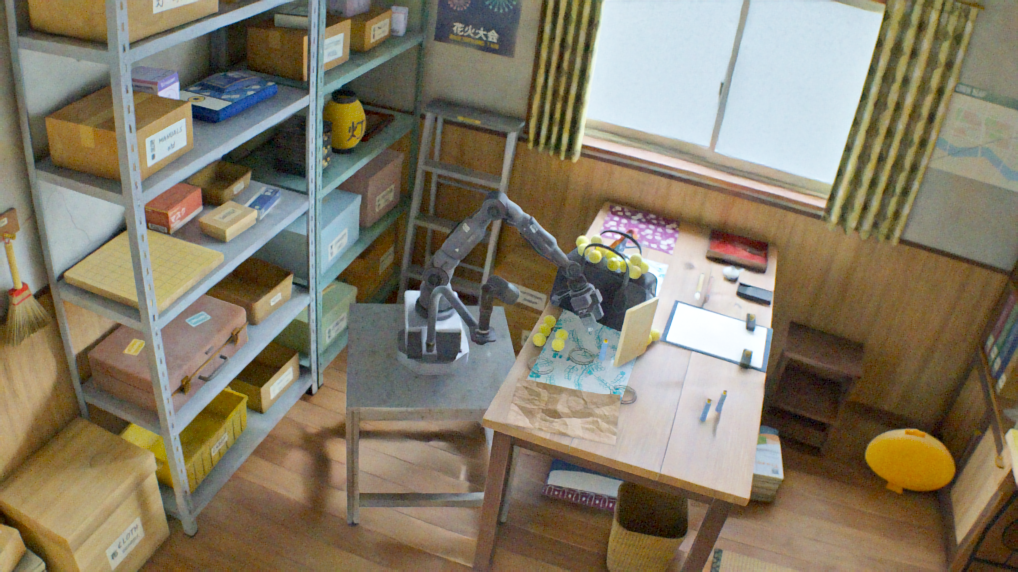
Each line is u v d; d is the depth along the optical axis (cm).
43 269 211.2
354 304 282.5
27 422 217.7
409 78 345.7
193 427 283.3
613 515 285.8
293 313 286.5
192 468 253.0
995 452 260.4
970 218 289.8
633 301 251.1
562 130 331.6
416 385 249.8
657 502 267.8
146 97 203.8
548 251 235.4
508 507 284.2
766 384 358.8
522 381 232.9
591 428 219.0
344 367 339.9
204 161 209.3
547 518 281.6
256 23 264.3
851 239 312.3
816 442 325.4
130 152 178.5
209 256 232.4
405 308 254.7
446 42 331.6
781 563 271.5
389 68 346.5
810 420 337.6
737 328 268.3
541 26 311.1
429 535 269.1
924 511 297.8
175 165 201.7
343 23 274.9
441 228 351.3
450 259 241.3
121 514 223.1
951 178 285.5
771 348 349.2
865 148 291.7
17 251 199.4
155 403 229.5
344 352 348.5
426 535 268.9
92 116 190.5
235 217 249.4
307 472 286.6
